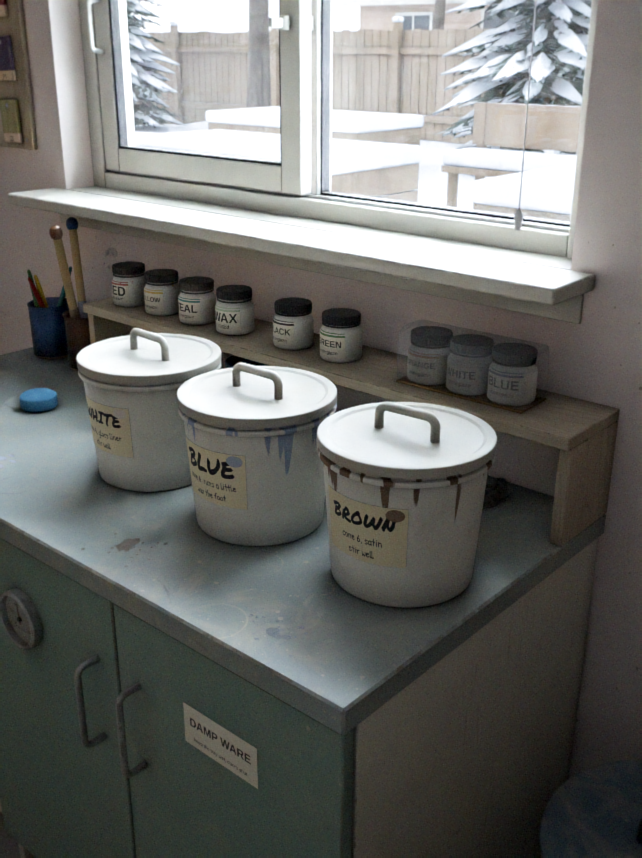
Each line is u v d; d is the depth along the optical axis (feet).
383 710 3.466
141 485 4.774
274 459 4.092
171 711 4.025
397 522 3.634
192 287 5.599
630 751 4.935
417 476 3.525
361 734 3.390
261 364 5.714
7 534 4.514
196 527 4.451
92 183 6.958
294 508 4.243
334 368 4.938
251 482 4.127
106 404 4.630
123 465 4.746
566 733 4.991
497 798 4.497
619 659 4.822
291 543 4.310
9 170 7.217
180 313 5.702
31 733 5.033
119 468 4.767
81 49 6.623
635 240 4.161
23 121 6.842
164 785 4.243
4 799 5.544
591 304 4.382
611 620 4.789
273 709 3.537
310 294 5.526
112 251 6.653
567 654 4.718
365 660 3.492
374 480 3.568
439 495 3.599
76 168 6.827
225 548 4.266
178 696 3.954
